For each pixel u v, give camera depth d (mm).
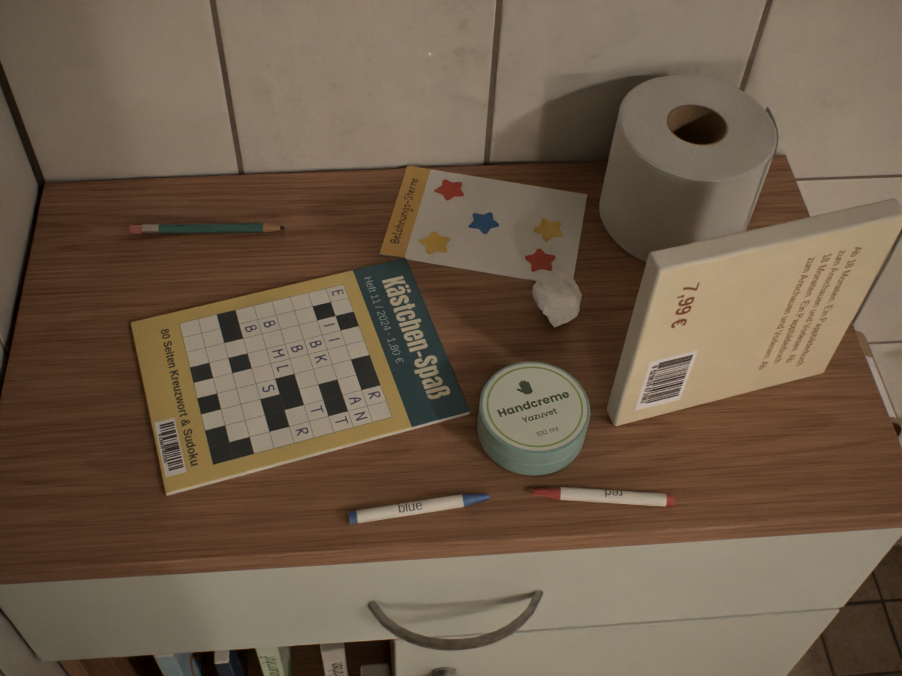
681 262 604
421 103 833
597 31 792
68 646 767
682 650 877
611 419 732
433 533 680
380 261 817
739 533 697
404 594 740
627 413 721
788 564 755
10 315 780
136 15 747
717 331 672
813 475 713
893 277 1061
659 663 898
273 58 787
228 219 839
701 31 800
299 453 708
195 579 695
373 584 723
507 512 690
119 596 706
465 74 814
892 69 844
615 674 911
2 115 781
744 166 751
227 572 690
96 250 816
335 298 789
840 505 700
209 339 763
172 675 927
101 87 794
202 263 811
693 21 792
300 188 862
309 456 709
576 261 823
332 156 870
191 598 718
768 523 691
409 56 796
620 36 797
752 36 807
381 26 773
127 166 859
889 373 1203
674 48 810
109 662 928
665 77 807
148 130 831
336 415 727
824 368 757
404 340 767
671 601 791
